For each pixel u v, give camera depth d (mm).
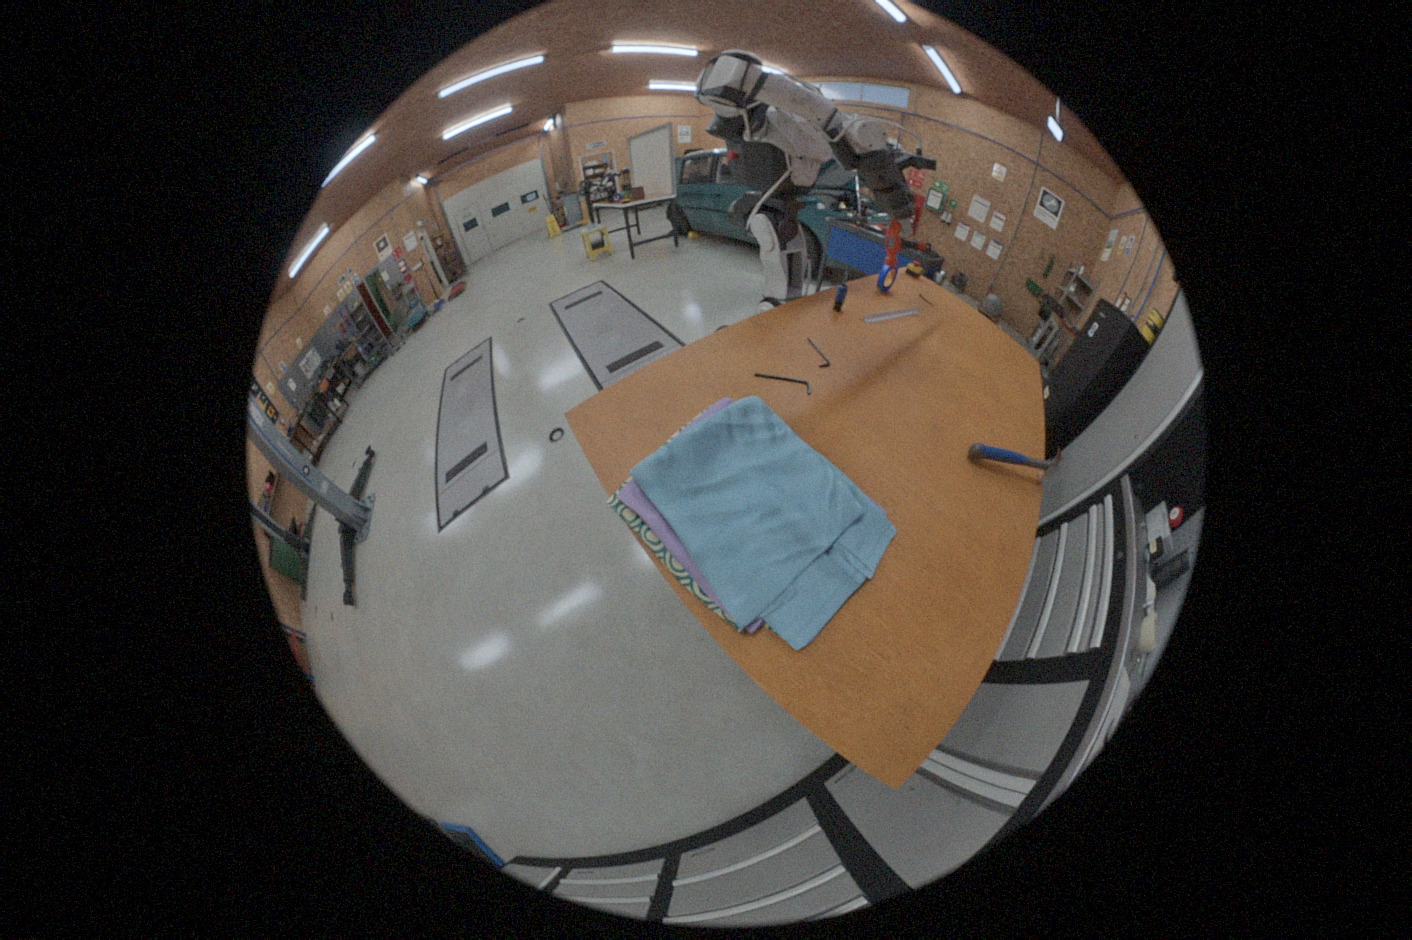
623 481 419
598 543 1112
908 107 1463
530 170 4439
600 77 1504
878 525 366
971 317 863
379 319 1931
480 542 1047
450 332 2410
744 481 387
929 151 1952
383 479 1164
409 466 1259
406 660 518
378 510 1007
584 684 760
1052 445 844
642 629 922
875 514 369
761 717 726
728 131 391
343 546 611
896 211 367
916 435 478
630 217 5079
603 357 1809
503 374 1768
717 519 363
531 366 1797
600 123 3182
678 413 495
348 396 2029
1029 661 298
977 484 415
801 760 595
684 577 329
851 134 246
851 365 584
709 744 654
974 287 3062
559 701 693
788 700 249
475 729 463
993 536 353
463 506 1147
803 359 587
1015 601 275
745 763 600
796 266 875
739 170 609
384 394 1822
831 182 2054
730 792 508
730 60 138
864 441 467
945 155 1802
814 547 334
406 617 681
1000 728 199
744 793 504
